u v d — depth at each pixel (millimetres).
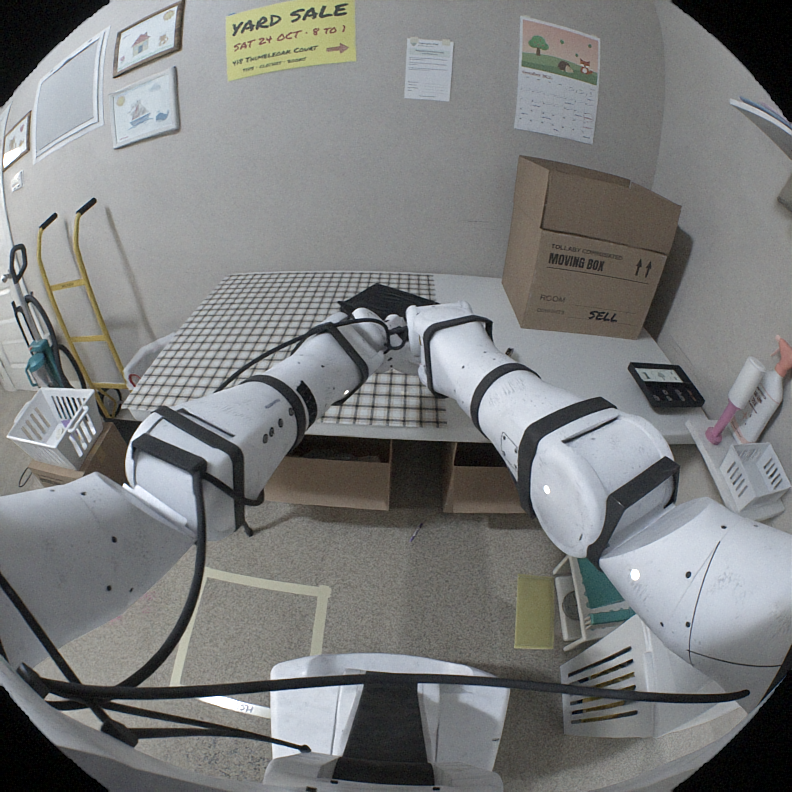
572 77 805
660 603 153
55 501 150
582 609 958
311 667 697
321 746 550
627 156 957
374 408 798
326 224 1237
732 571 119
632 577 178
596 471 222
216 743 729
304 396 386
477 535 1358
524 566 1253
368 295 1174
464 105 934
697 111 620
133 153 1002
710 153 648
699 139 673
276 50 805
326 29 762
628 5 494
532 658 991
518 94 883
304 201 1180
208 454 255
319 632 1075
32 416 1739
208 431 271
